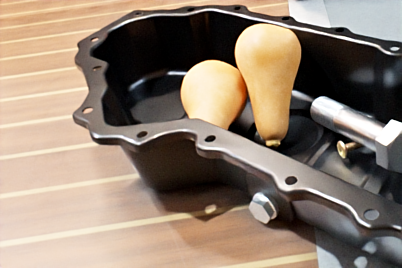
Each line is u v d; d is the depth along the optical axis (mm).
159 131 426
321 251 406
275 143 516
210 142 407
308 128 548
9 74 743
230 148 398
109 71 535
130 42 635
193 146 454
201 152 404
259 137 543
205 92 497
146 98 623
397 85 507
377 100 532
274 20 587
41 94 681
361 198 340
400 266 376
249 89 526
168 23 638
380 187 451
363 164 484
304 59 574
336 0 854
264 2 880
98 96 484
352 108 557
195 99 496
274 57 514
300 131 545
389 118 525
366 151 500
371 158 491
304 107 573
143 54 649
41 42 832
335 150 505
